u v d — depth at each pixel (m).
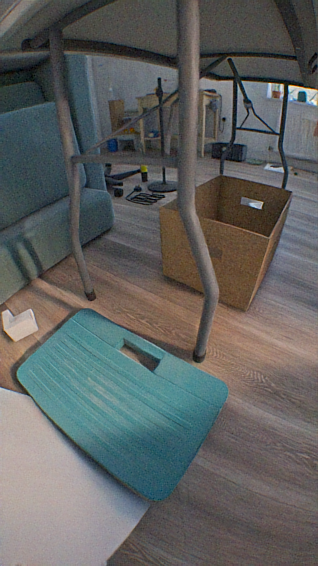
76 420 0.370
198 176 1.599
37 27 0.179
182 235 0.576
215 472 0.312
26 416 0.327
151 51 0.449
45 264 0.746
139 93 2.409
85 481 0.248
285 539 0.179
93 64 2.345
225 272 0.560
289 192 0.673
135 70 2.179
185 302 0.638
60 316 0.618
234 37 0.309
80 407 0.391
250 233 0.449
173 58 0.501
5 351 0.523
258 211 0.795
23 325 0.538
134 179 1.607
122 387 0.425
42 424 0.345
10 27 0.133
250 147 2.177
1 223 0.654
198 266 0.329
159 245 0.870
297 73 0.506
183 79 0.178
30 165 0.657
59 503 0.164
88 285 0.622
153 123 2.636
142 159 0.278
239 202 0.824
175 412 0.382
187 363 0.462
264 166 1.935
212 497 0.276
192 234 0.302
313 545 0.144
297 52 0.271
